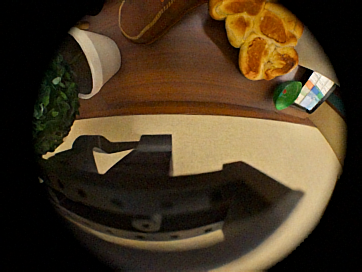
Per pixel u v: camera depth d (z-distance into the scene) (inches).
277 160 4.96
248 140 6.26
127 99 8.65
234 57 5.42
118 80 6.49
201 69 6.55
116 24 2.43
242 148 5.71
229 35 3.11
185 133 6.42
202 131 6.66
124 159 2.68
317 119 9.98
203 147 5.66
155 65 6.01
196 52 5.32
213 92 8.60
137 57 5.15
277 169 4.46
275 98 6.96
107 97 7.85
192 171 4.54
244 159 5.11
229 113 8.20
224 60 5.75
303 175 3.70
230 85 7.79
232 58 5.52
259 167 4.68
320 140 6.97
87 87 3.36
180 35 4.19
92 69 2.45
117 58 4.31
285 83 5.43
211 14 2.15
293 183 3.51
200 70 6.63
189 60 5.88
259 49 3.11
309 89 5.23
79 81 2.78
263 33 2.06
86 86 3.28
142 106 8.55
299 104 7.85
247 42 3.08
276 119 8.57
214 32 3.94
